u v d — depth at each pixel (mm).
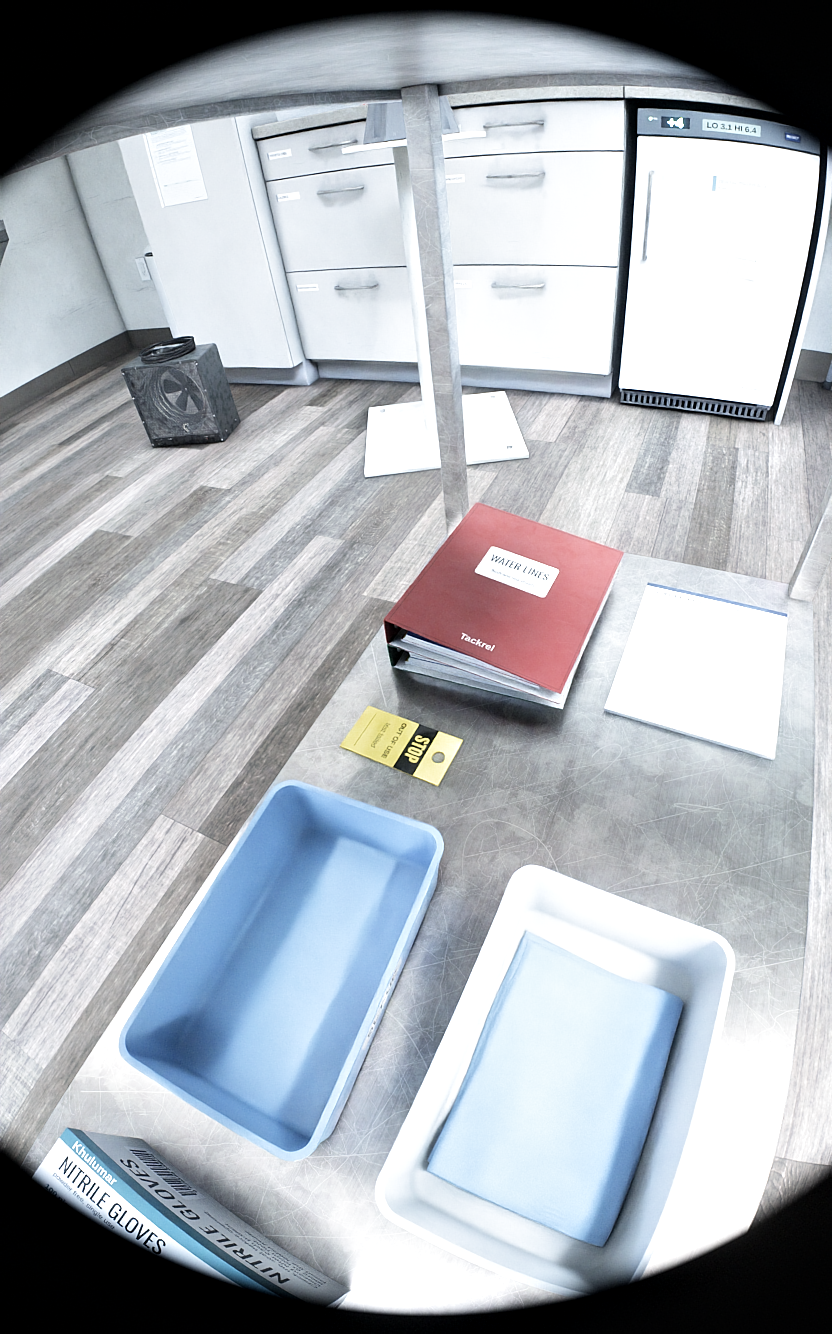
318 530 1496
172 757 1027
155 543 1547
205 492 1718
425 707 789
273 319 2011
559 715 756
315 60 289
